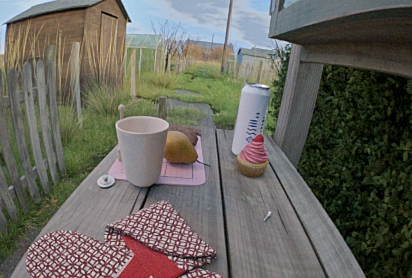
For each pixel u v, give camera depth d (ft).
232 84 31.216
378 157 1.983
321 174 3.094
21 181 3.260
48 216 3.511
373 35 0.615
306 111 1.716
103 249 0.631
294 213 0.981
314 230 0.864
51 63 3.813
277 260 0.702
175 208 0.940
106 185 0.996
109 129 8.219
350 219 2.206
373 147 1.918
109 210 0.852
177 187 1.101
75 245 0.619
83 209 0.820
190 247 0.676
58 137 4.541
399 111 1.738
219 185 1.169
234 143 1.538
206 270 0.614
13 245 2.567
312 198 1.117
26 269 0.452
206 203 1.004
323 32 0.870
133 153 0.902
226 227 0.877
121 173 1.126
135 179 0.975
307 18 0.831
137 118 1.072
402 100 1.680
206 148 1.627
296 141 1.824
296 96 1.669
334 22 0.656
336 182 2.614
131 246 0.648
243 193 1.117
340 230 2.393
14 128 2.963
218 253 0.723
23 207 3.223
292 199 1.097
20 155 3.185
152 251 0.642
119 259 0.602
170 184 1.111
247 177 1.283
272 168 1.461
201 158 1.431
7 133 2.771
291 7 1.018
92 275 0.527
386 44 0.627
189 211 0.934
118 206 0.888
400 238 1.288
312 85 1.629
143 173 0.961
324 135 3.002
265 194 1.126
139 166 0.937
